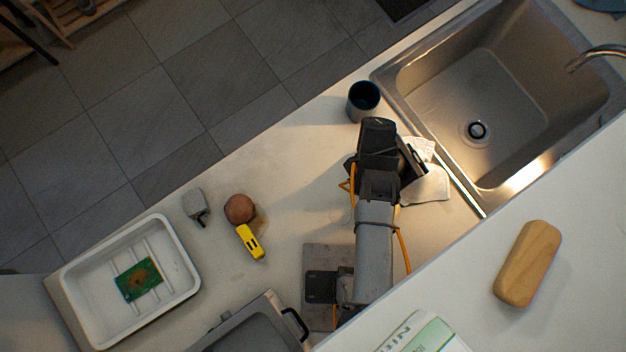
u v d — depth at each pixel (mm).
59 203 1897
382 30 2082
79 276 949
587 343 415
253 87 2018
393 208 604
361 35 2076
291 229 979
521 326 419
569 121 1166
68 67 2038
